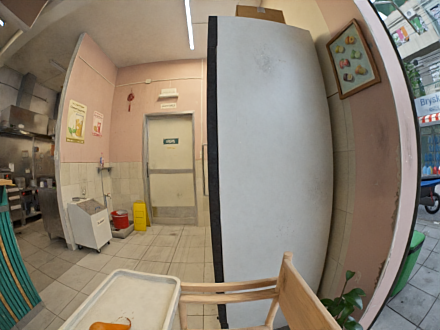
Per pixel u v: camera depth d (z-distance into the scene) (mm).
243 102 680
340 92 648
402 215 364
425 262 590
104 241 1610
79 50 1413
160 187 2868
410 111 389
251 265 663
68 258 1119
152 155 2868
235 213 662
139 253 1713
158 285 411
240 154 671
